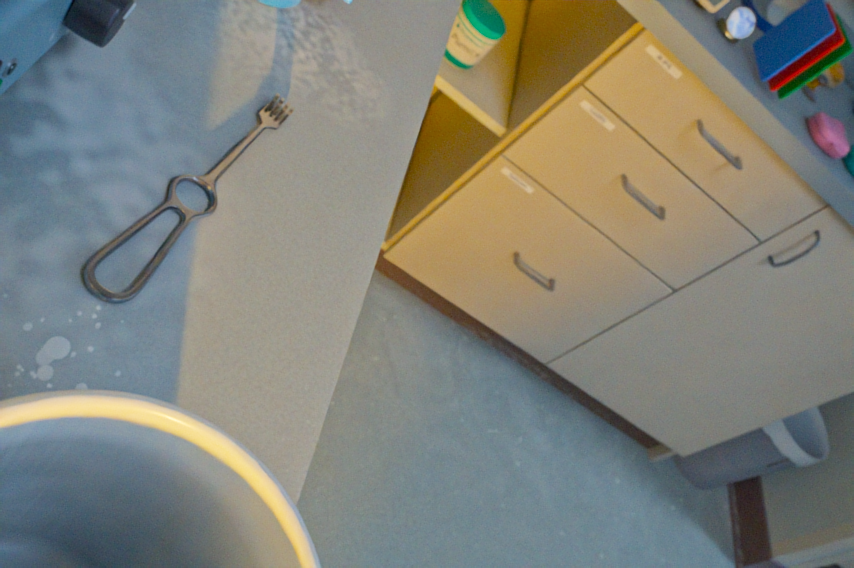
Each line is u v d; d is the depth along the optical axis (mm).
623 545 1801
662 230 1425
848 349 1570
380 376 1574
